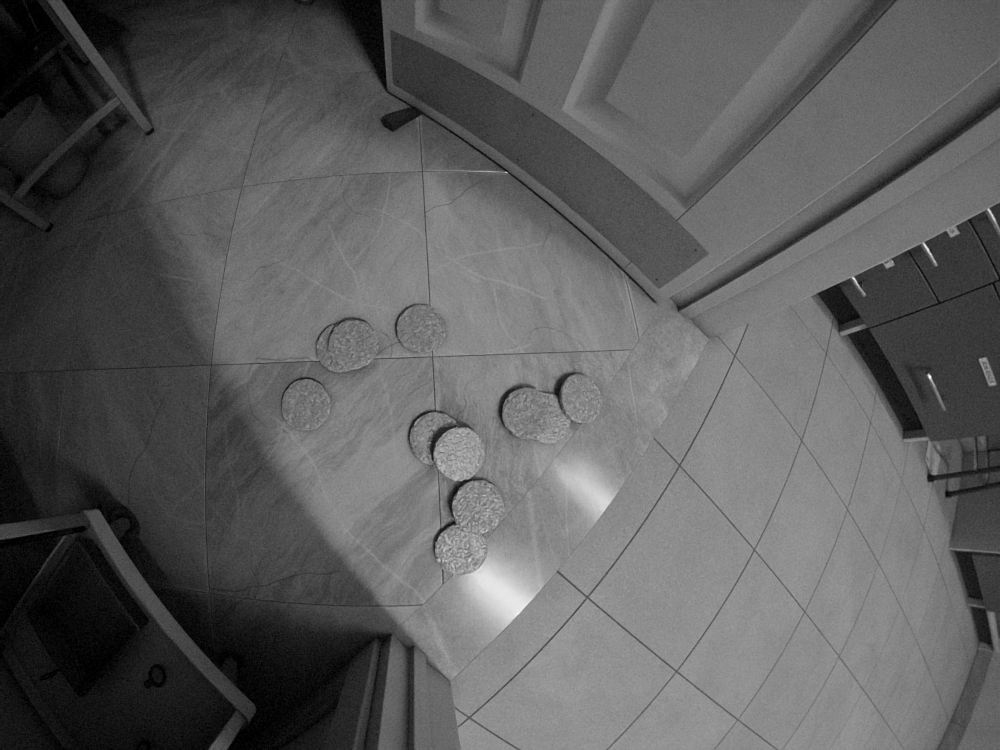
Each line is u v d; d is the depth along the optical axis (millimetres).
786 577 520
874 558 509
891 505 546
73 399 598
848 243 298
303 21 948
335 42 900
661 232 542
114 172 763
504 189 740
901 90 126
